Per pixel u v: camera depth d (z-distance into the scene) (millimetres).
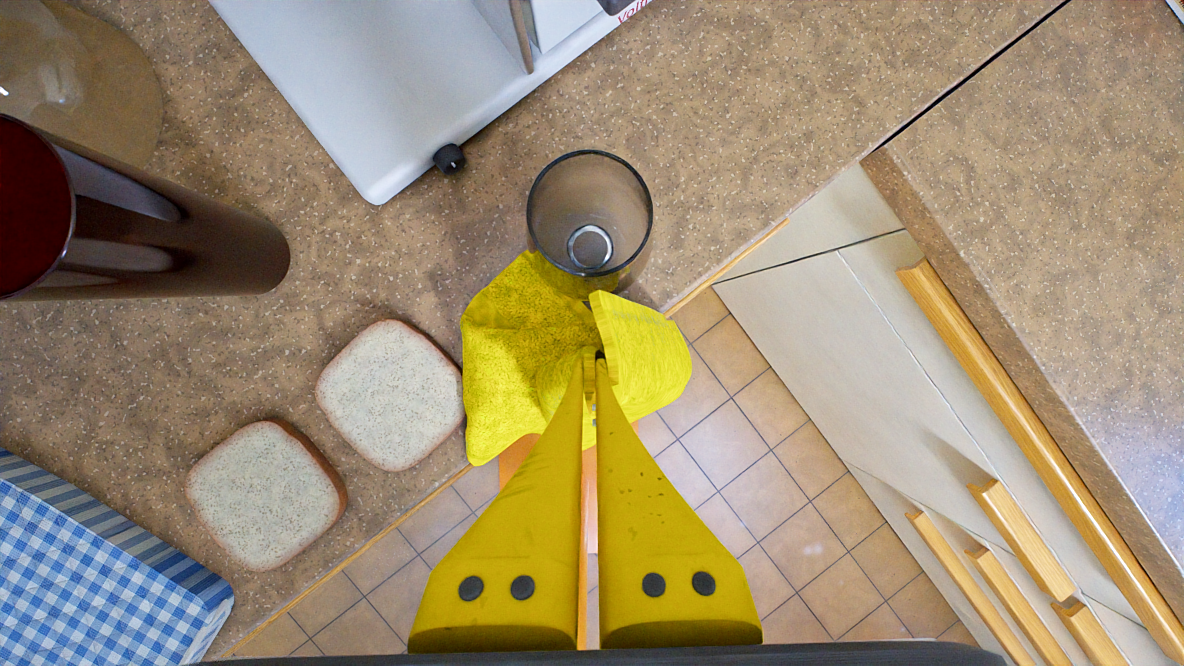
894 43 360
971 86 364
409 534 1234
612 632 74
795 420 1271
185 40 336
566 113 351
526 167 351
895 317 544
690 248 359
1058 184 370
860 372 729
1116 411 379
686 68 354
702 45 354
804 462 1276
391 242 348
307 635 1231
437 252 350
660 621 73
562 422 122
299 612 1227
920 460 754
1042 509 543
